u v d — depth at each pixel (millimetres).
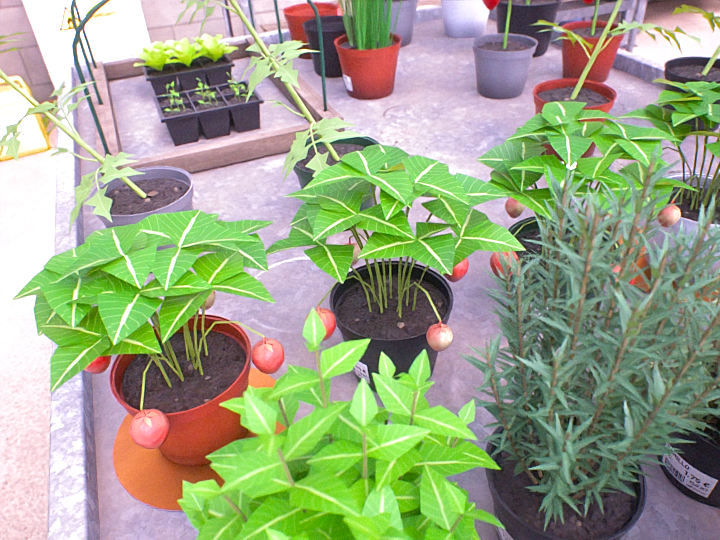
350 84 1224
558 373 298
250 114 1111
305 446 258
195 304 400
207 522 284
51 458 505
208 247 466
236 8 655
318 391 313
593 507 400
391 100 1225
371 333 537
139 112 1241
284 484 274
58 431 528
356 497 279
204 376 506
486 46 1197
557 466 318
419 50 1492
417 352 541
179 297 414
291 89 729
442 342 494
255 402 247
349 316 564
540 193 545
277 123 1156
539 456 336
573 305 332
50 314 440
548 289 361
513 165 563
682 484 479
